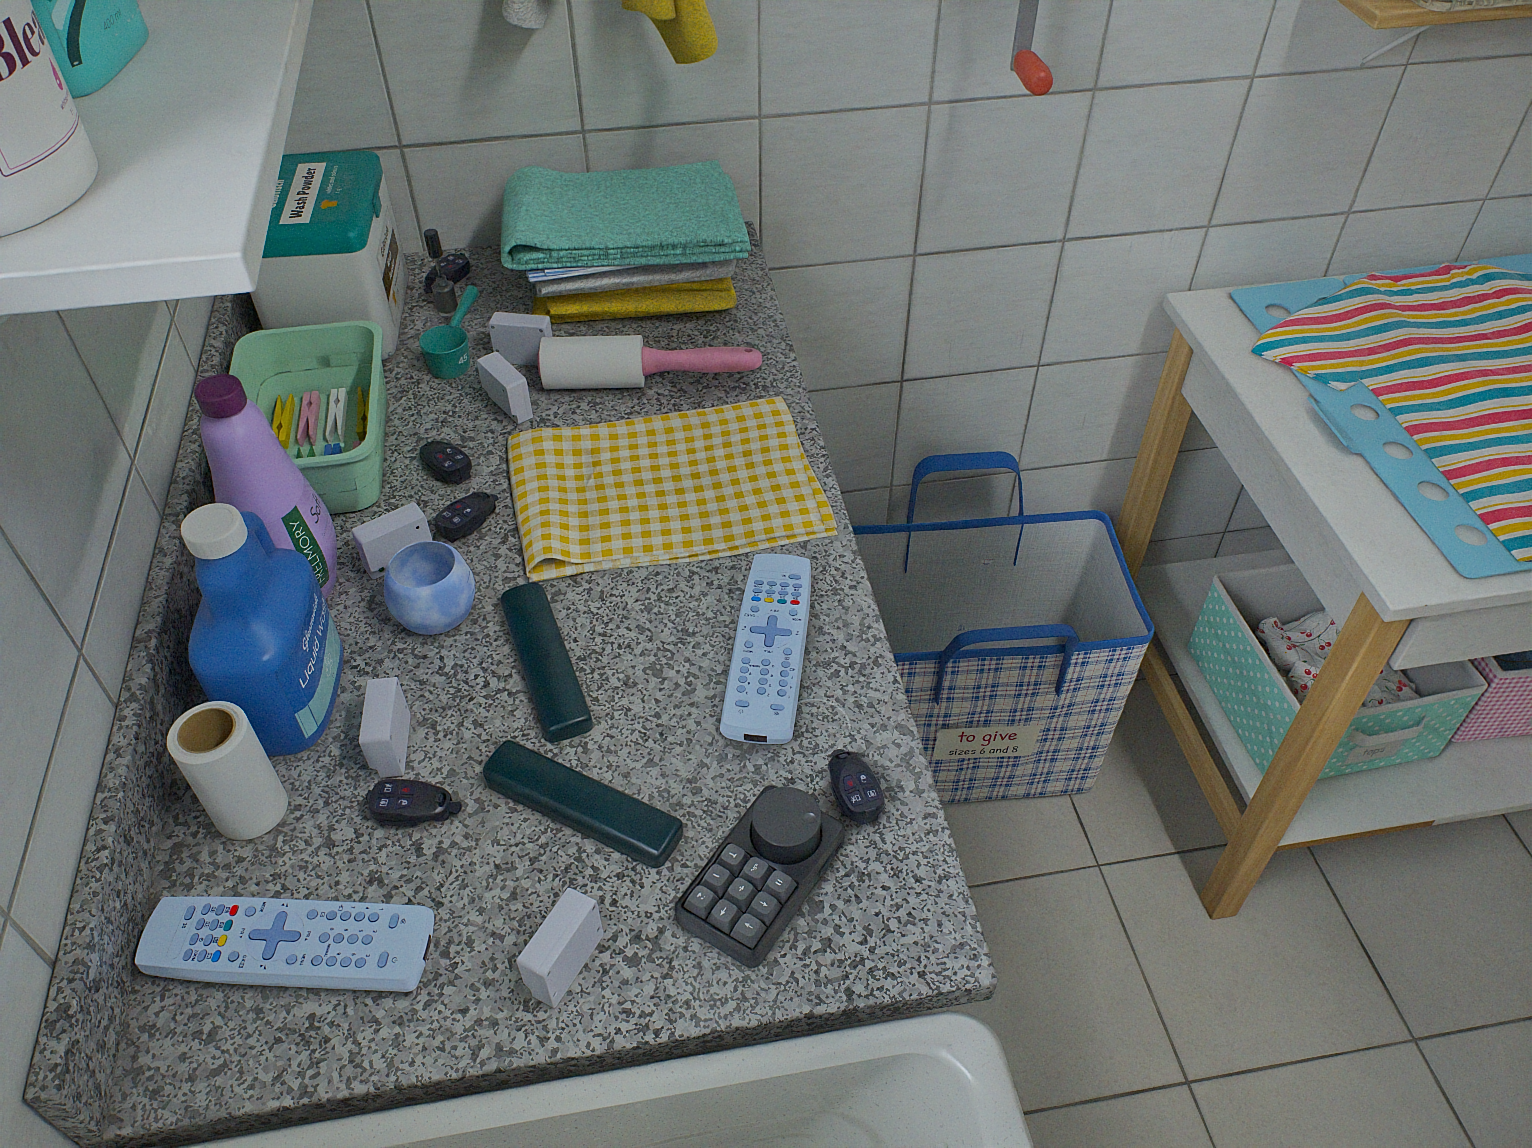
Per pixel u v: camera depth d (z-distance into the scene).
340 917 0.804
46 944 0.731
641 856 0.849
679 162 1.391
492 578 1.047
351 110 1.283
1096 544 1.832
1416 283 1.622
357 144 1.310
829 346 1.618
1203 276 1.645
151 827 0.855
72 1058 0.702
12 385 0.779
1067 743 1.795
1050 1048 1.642
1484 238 1.684
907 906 0.833
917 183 1.465
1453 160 1.579
